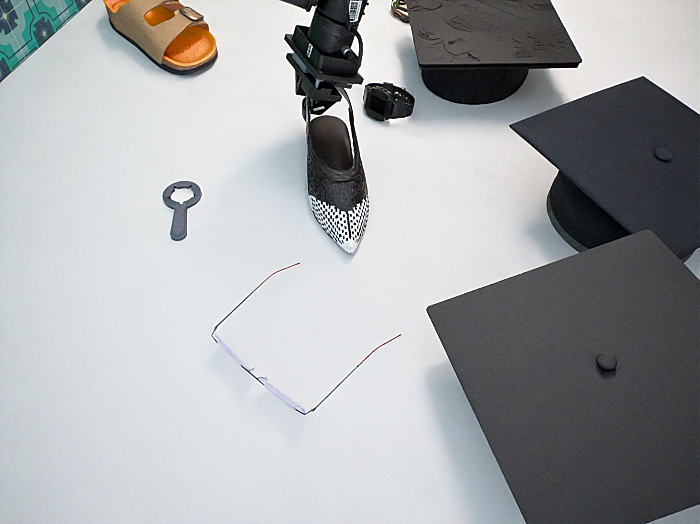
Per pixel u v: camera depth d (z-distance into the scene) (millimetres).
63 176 767
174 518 497
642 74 944
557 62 802
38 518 495
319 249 693
